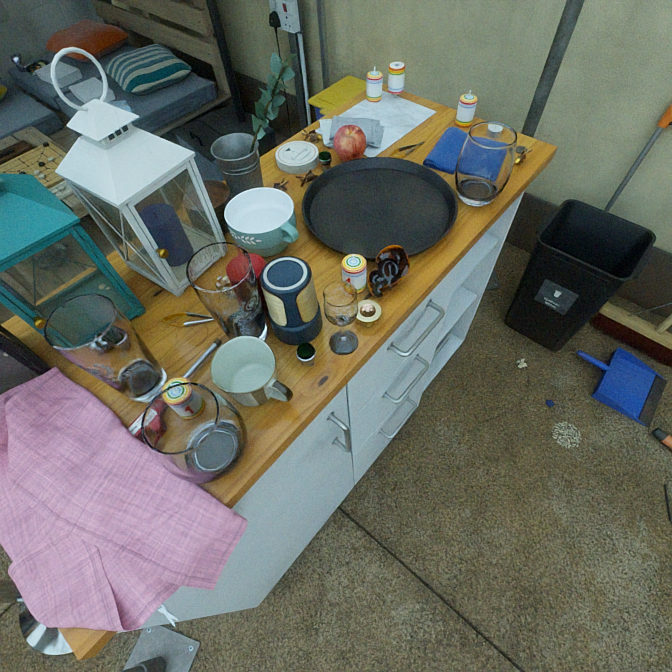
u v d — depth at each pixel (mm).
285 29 1802
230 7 2088
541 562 1207
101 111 482
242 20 2095
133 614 425
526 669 1072
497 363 1584
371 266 694
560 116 1433
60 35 2277
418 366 1025
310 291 537
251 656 1104
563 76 1346
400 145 889
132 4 2232
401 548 1239
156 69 2045
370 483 1349
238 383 571
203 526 473
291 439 546
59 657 1113
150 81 2038
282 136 2499
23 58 2456
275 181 831
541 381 1536
